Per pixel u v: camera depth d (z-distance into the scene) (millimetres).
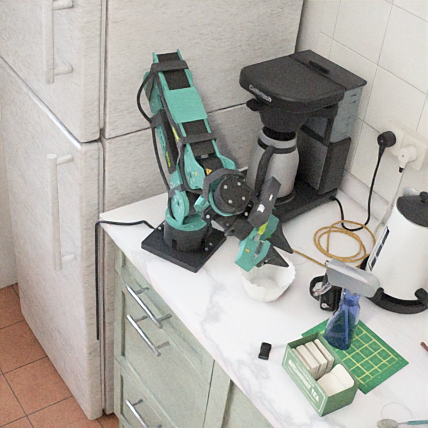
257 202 1237
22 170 1867
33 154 1742
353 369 1251
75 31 1302
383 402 1196
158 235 1485
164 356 1584
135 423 1923
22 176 1884
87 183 1522
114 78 1399
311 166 1612
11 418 2109
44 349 2284
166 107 1302
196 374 1447
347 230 1583
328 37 1614
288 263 1397
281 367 1243
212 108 1623
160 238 1477
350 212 1651
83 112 1404
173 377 1578
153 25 1379
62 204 1660
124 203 1630
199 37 1471
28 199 1899
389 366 1264
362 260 1511
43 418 2126
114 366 1891
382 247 1366
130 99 1458
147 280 1431
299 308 1371
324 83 1448
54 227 1587
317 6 1617
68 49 1356
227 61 1562
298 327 1329
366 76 1550
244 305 1363
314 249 1525
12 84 1729
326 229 1588
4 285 2572
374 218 1642
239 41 1548
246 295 1386
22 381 2233
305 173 1637
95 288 1742
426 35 1368
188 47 1469
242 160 1800
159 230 1495
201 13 1435
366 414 1172
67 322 1937
